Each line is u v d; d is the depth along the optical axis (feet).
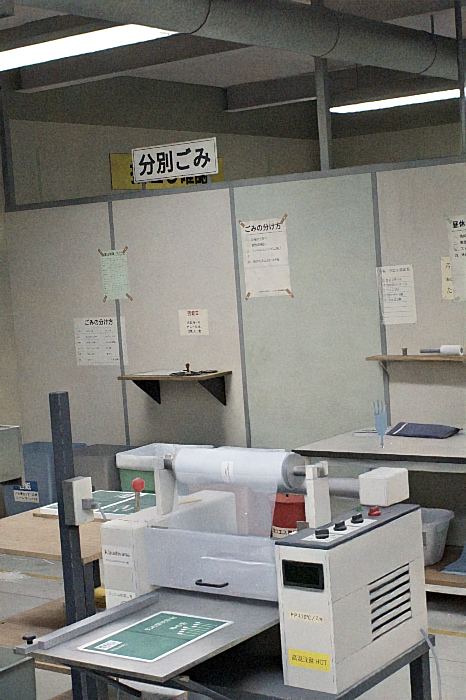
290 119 34.584
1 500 25.459
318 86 20.893
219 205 22.350
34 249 25.226
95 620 9.257
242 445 22.594
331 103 28.459
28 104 26.234
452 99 33.469
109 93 28.357
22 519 13.007
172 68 28.222
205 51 23.154
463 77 19.389
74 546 10.993
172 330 23.295
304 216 21.302
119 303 24.011
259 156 33.306
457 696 14.836
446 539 20.311
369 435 19.996
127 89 28.877
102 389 24.507
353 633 9.181
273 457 9.676
